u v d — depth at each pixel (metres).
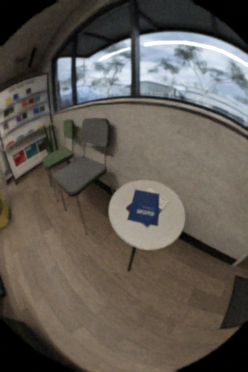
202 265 0.656
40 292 0.446
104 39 1.083
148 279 0.662
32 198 1.284
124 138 0.866
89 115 1.016
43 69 1.318
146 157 0.809
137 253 0.837
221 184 0.491
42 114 1.572
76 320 0.365
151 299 0.535
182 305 0.443
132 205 0.559
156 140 0.693
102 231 1.000
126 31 0.902
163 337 0.260
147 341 0.255
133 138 0.809
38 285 0.488
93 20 0.373
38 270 0.597
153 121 0.643
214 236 0.633
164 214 0.531
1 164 1.572
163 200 0.587
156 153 0.738
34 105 1.334
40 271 0.597
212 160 0.488
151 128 0.676
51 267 0.661
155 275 0.680
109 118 0.869
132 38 0.411
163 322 0.370
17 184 1.545
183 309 0.413
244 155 0.320
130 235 0.453
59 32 0.514
